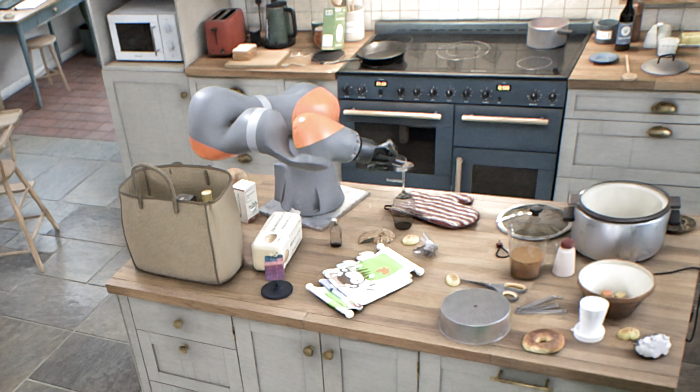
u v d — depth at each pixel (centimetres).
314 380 271.7
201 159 487.3
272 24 442.9
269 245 269.2
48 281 477.5
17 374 411.3
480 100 383.0
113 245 498.6
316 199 297.2
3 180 464.3
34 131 668.0
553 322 232.3
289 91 280.5
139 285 284.3
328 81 415.9
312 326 252.7
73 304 453.5
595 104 361.4
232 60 442.0
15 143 654.4
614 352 218.5
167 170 277.2
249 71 432.3
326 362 263.7
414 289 255.6
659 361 213.1
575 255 255.5
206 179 270.9
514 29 407.2
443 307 235.2
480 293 237.4
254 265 276.6
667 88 341.2
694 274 238.5
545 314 235.6
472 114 387.5
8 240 526.1
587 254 250.2
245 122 249.8
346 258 275.8
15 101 733.0
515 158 392.0
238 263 275.1
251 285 272.6
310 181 293.1
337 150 241.4
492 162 398.8
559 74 361.7
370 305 253.0
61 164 606.6
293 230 277.2
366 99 414.6
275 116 247.7
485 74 376.1
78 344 422.9
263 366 280.9
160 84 468.8
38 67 774.3
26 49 675.8
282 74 423.9
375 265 268.2
